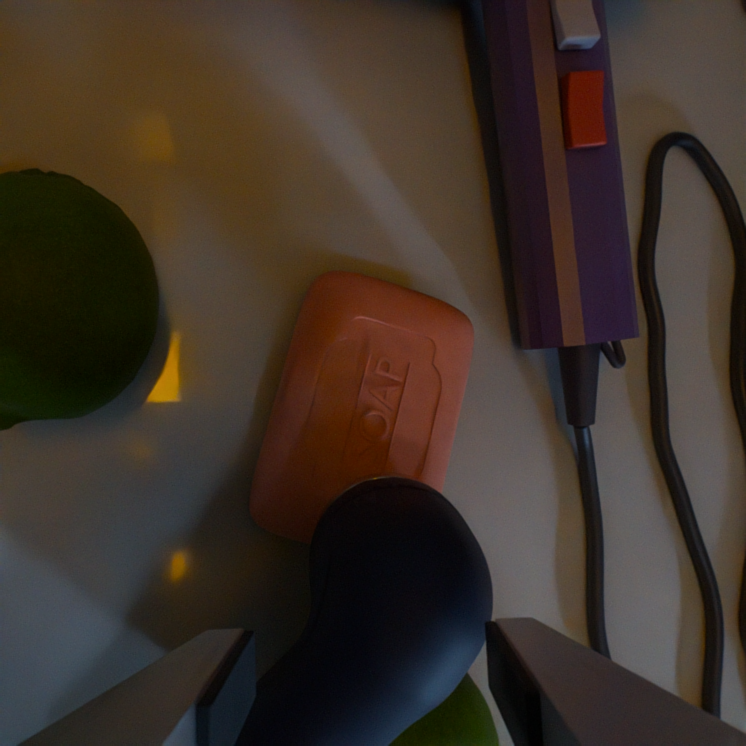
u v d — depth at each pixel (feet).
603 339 0.724
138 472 0.693
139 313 0.572
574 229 0.717
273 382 0.740
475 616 0.485
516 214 0.753
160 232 0.728
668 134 0.900
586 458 0.800
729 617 0.854
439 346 0.703
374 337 0.686
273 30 0.789
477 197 0.832
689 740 0.223
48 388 0.532
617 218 0.730
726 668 0.844
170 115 0.746
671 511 0.850
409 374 0.690
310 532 0.654
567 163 0.715
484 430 0.798
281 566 0.719
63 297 0.513
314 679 0.468
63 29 0.727
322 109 0.793
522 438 0.809
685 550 0.849
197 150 0.749
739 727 0.839
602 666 0.297
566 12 0.690
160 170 0.736
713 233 0.919
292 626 0.715
